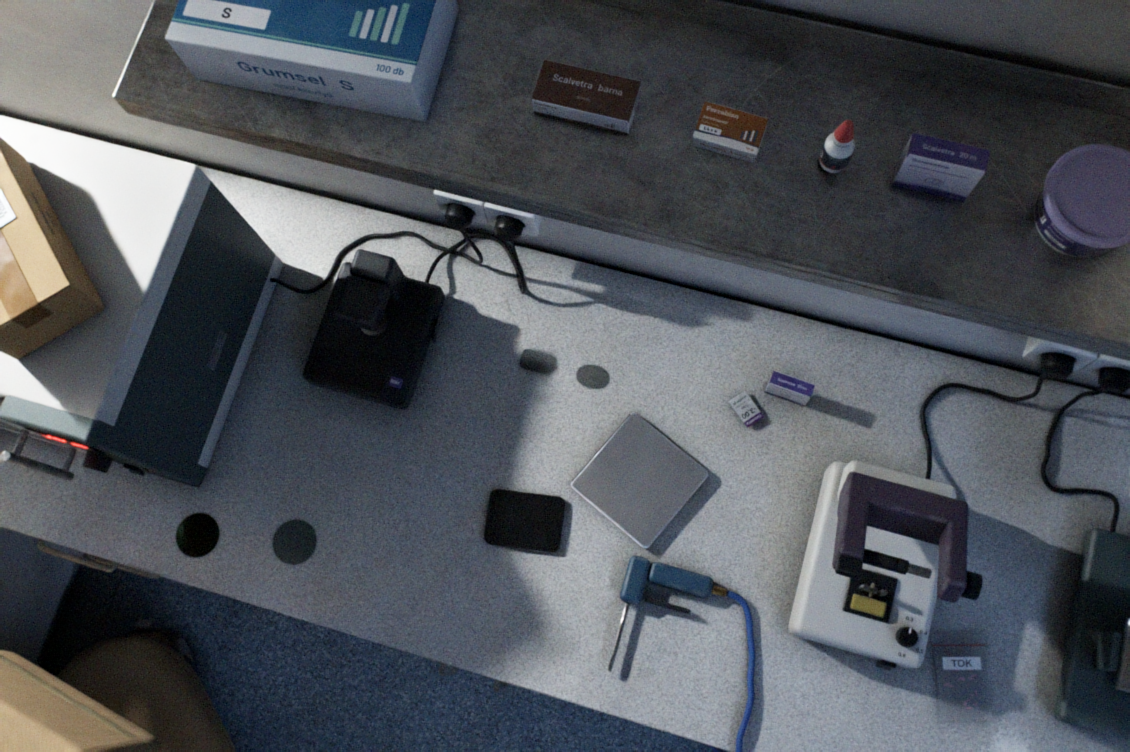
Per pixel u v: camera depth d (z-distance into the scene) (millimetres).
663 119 964
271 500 1634
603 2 994
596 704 1527
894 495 1392
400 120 981
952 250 915
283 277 1725
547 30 994
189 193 1381
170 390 1469
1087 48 883
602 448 1603
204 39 936
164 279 1376
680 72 974
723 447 1608
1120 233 859
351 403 1664
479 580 1582
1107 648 1428
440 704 2417
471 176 962
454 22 1000
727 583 1557
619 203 946
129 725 1858
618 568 1573
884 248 919
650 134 961
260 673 2461
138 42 1021
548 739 2383
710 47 979
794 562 1559
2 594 2164
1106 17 841
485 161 965
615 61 982
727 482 1594
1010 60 926
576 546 1585
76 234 1371
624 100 944
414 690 2429
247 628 2489
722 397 1627
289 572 1604
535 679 1541
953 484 1572
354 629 1576
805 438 1603
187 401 1526
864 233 924
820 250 923
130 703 2207
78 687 2222
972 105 947
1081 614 1477
